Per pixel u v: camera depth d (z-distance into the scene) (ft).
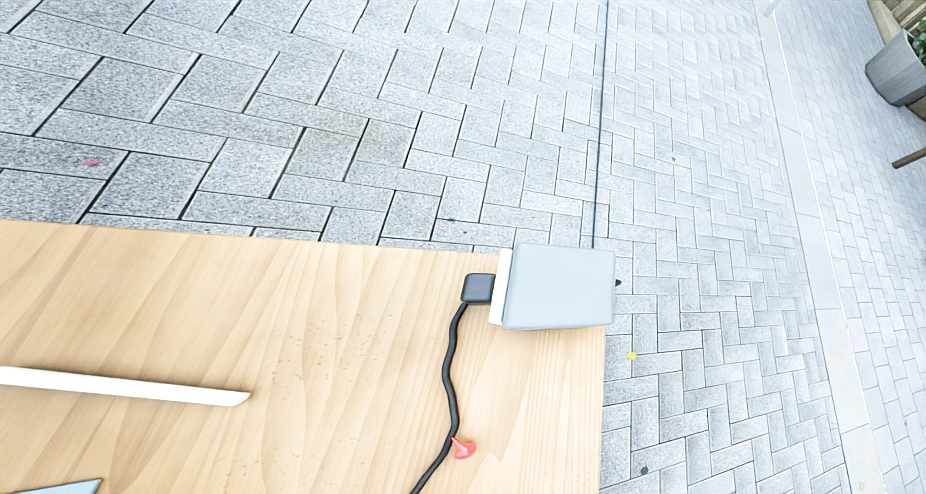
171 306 0.669
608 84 4.886
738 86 7.054
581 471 0.972
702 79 6.355
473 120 3.556
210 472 0.630
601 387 1.086
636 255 4.134
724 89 6.714
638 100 5.135
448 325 0.913
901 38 11.672
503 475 0.870
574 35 4.839
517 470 0.890
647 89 5.343
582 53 4.807
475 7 4.056
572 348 1.076
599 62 4.943
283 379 0.718
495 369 0.939
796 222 6.490
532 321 0.739
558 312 0.777
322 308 0.788
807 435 4.716
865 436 5.432
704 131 5.830
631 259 4.076
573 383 1.042
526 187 3.633
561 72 4.466
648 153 4.863
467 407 0.876
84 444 0.571
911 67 11.806
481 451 0.861
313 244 0.817
